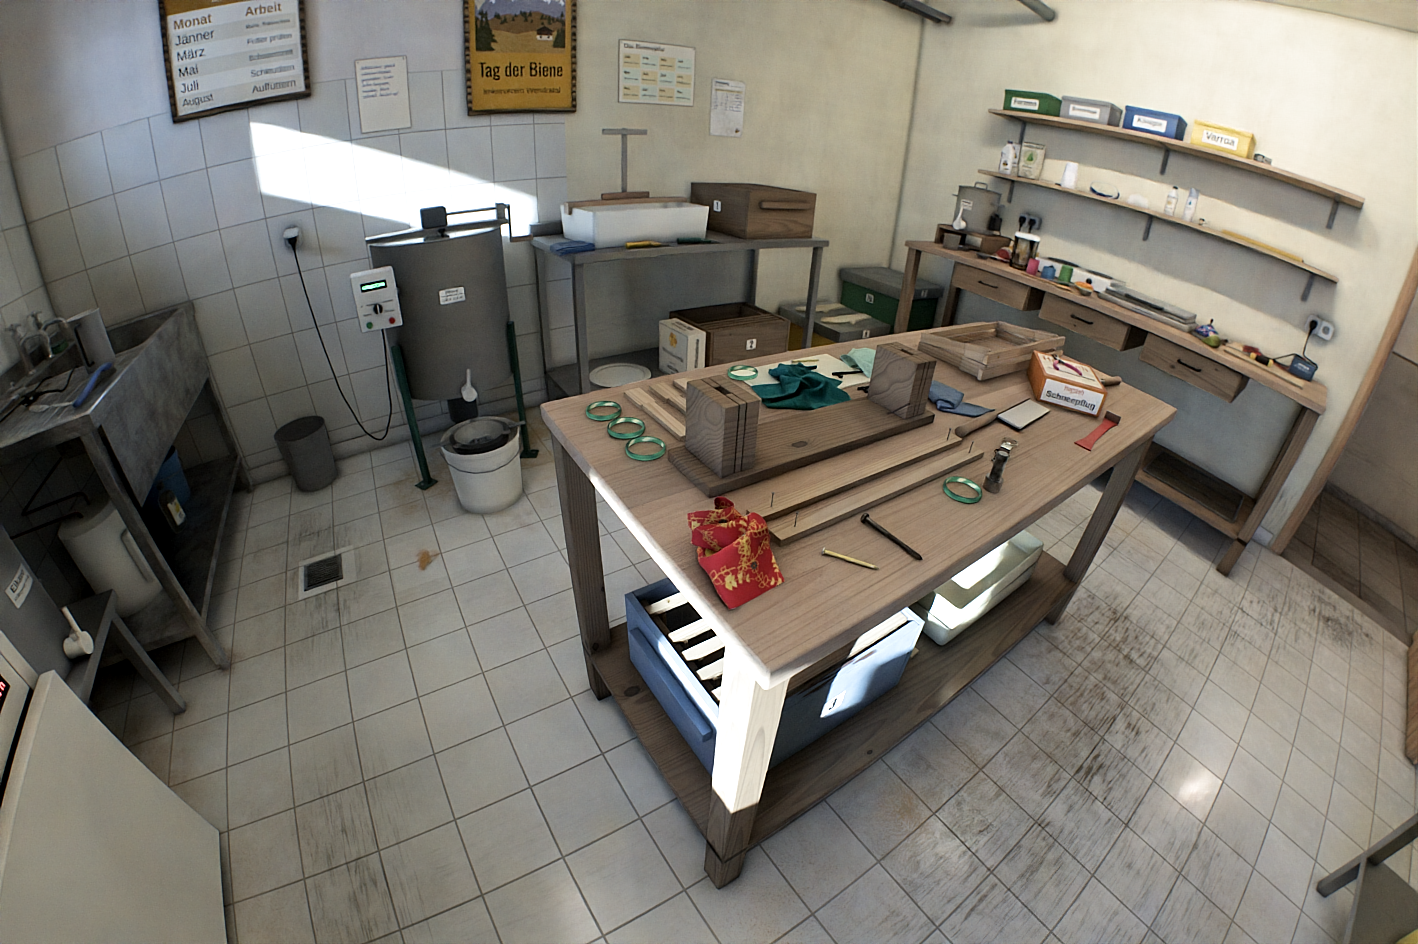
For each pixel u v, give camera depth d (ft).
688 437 2.710
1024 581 5.227
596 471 2.693
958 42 8.844
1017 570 4.834
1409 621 5.460
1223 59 5.225
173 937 1.904
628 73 7.177
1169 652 5.284
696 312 9.846
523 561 6.153
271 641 4.801
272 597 5.295
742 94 8.330
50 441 2.590
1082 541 5.106
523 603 5.623
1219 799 3.740
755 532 2.037
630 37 6.873
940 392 3.588
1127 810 3.799
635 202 7.557
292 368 6.697
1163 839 3.528
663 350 8.920
